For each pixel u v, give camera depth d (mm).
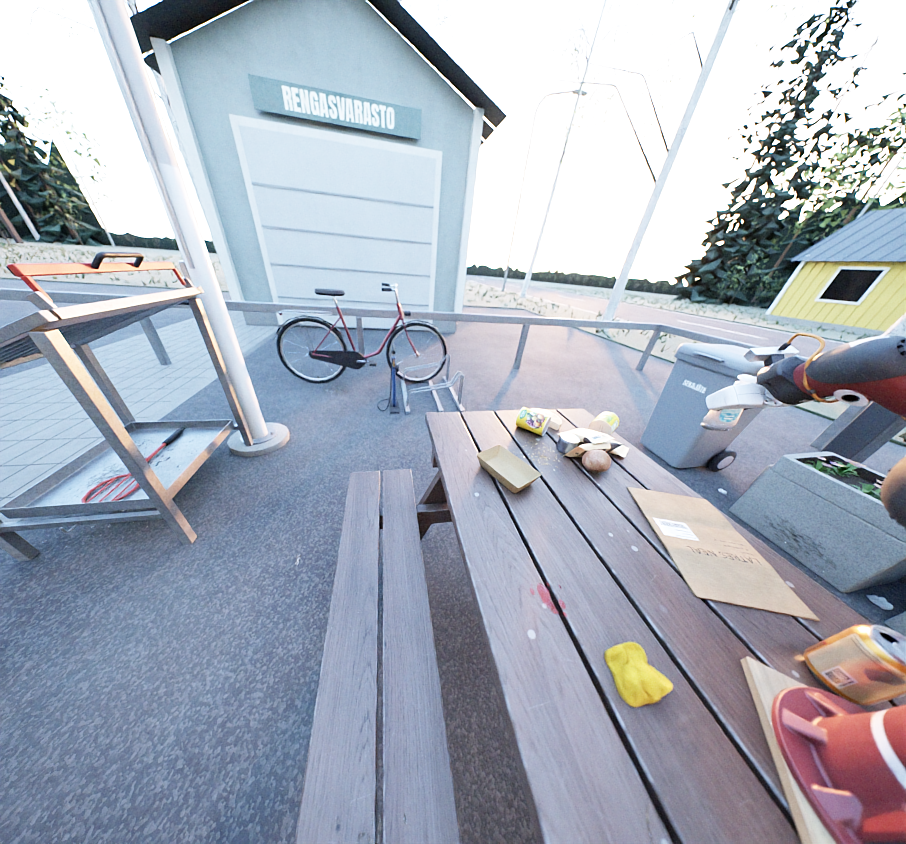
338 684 568
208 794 682
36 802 654
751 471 2098
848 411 2329
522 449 875
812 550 1367
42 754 715
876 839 261
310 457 1833
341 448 1945
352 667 593
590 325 3691
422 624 674
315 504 1494
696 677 396
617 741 335
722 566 553
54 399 2206
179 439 1556
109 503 1101
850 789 288
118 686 833
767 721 352
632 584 511
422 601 719
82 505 1083
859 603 1248
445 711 842
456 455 814
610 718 367
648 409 2970
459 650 978
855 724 307
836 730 317
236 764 725
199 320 1373
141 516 1121
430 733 519
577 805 292
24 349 1034
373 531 892
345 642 630
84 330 1132
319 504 1496
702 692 383
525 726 340
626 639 431
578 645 426
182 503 1431
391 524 921
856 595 1280
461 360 3976
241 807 670
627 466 834
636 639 433
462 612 1086
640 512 672
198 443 1538
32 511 1056
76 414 2049
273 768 724
